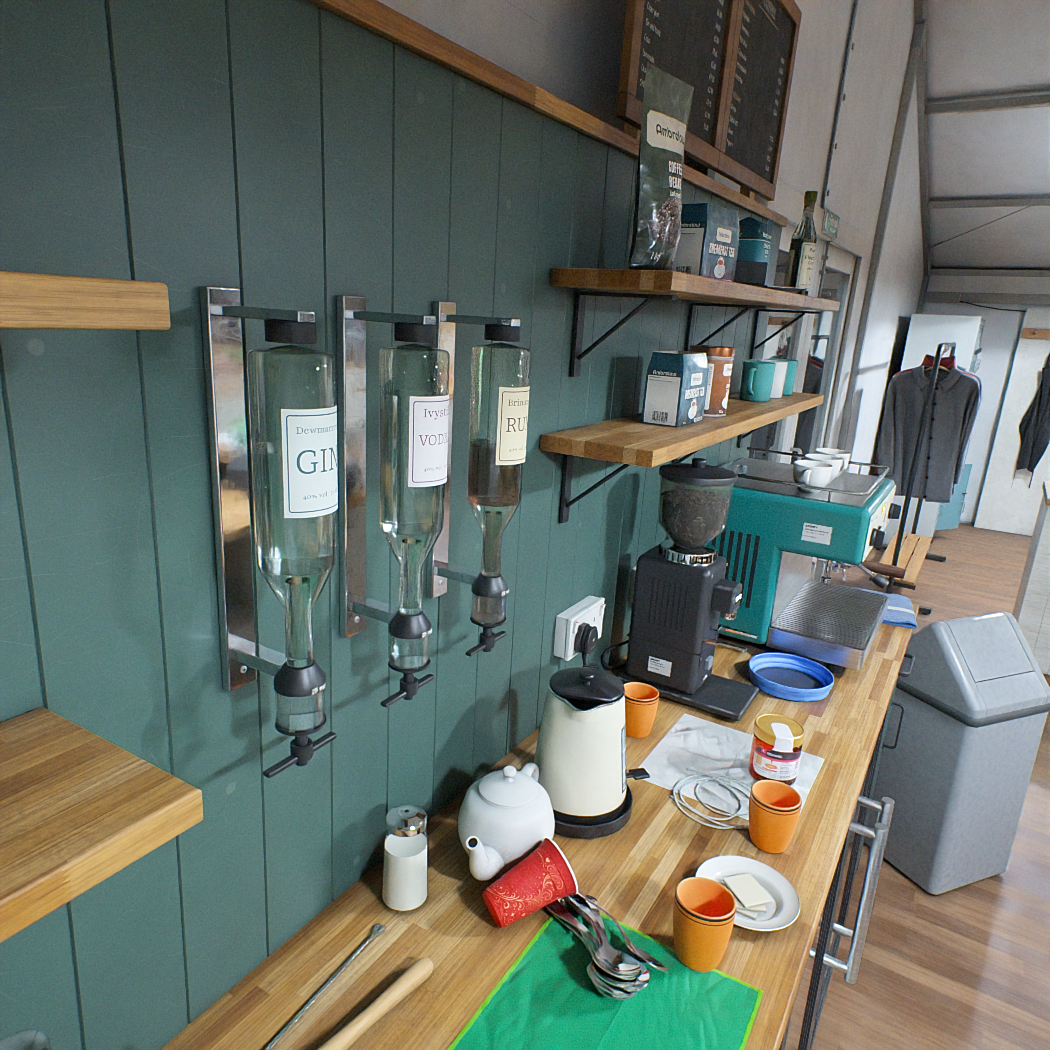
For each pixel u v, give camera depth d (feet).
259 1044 2.771
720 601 5.143
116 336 2.098
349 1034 2.749
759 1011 3.015
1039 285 21.267
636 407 5.264
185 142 2.162
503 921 3.263
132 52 2.000
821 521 5.643
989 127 16.054
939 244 20.496
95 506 2.139
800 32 8.092
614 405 4.949
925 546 18.653
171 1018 2.751
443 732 3.935
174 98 2.113
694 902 3.312
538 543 4.423
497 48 3.935
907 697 8.046
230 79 2.247
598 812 3.928
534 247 3.782
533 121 3.569
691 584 5.095
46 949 2.285
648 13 4.251
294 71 2.420
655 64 4.441
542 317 3.974
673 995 3.055
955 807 7.688
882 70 11.906
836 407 13.678
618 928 3.285
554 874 3.329
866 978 6.974
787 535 5.791
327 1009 2.915
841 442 15.413
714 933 3.081
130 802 1.742
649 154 3.907
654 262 4.085
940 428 15.395
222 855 2.800
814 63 8.745
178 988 2.750
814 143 9.466
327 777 3.217
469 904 3.448
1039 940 7.555
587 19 4.582
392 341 3.040
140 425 2.205
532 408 4.067
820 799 4.359
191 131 2.171
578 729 3.825
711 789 4.377
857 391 16.466
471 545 3.817
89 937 2.400
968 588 17.628
